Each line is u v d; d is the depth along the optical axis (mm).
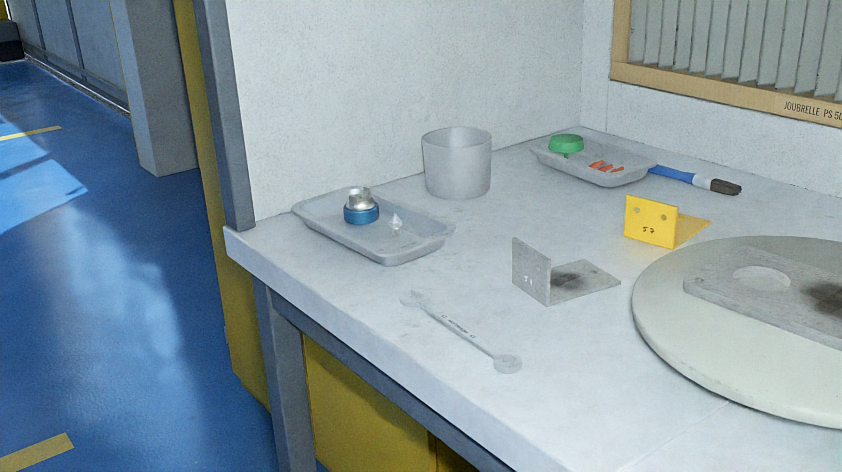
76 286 2878
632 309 715
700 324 675
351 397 1675
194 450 2032
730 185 1019
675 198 1023
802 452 584
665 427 616
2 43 6460
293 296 888
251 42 933
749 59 1064
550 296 800
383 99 1067
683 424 619
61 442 2082
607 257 881
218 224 2016
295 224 999
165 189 3731
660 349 651
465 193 1044
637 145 1216
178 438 2078
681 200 1017
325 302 827
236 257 994
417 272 867
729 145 1102
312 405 1856
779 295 693
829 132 987
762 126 1055
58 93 5502
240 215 976
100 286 2871
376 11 1020
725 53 1078
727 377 606
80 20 5187
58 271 2995
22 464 2010
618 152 1127
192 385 2290
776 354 631
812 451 585
